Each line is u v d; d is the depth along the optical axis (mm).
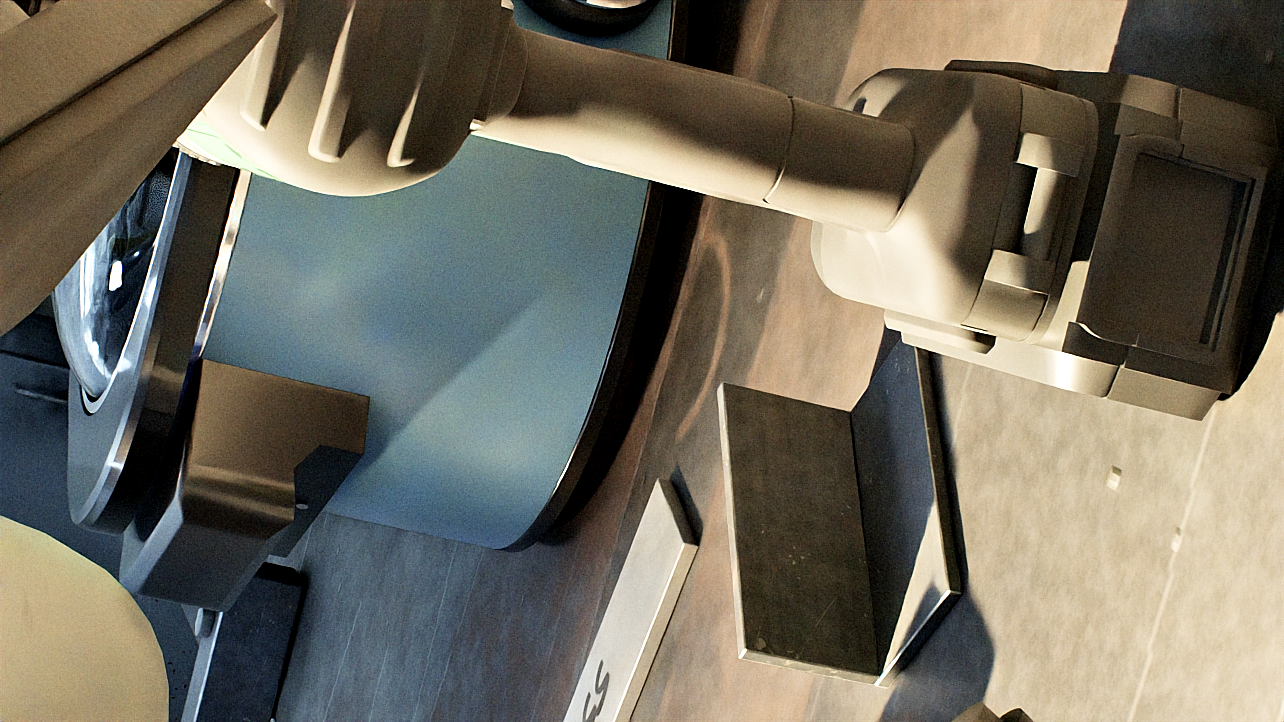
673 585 875
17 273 172
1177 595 600
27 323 5140
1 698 352
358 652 1223
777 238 867
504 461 944
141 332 893
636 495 934
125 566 948
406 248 909
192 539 905
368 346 915
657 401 936
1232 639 575
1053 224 574
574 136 568
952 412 725
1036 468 675
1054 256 582
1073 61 703
